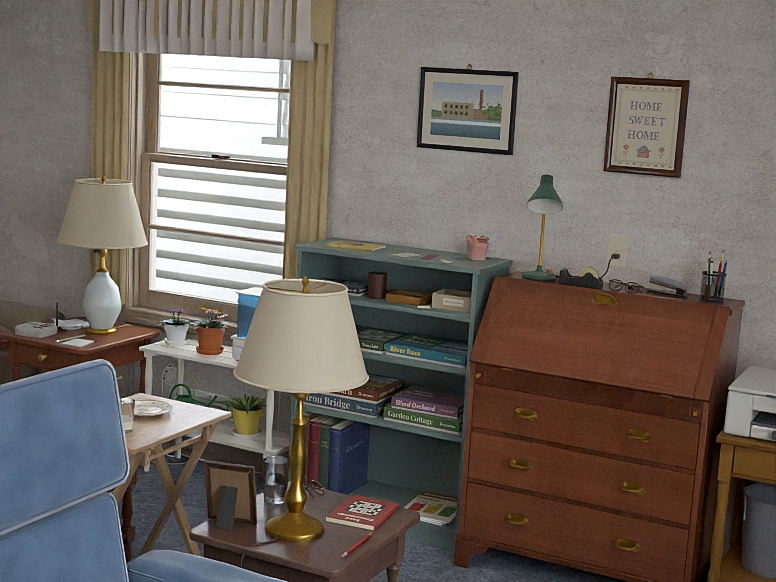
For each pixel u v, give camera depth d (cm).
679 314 392.7
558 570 427.4
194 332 520.1
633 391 387.8
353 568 291.4
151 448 337.6
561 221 437.1
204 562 267.8
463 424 430.5
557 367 399.0
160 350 495.0
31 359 497.3
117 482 261.8
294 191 483.6
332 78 473.7
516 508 413.0
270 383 277.4
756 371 397.4
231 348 506.0
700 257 415.2
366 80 466.7
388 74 462.0
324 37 463.2
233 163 508.5
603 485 396.9
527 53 434.7
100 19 508.0
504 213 447.2
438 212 459.8
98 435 254.0
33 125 550.0
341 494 326.6
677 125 411.9
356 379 284.5
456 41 447.0
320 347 278.2
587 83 425.7
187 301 529.8
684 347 386.5
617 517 396.1
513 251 447.5
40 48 541.9
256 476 509.4
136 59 520.8
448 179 456.0
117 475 260.0
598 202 429.7
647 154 418.1
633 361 390.4
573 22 425.2
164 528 445.6
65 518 248.0
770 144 399.3
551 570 427.0
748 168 403.7
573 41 426.1
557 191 436.3
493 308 418.7
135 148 527.7
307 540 292.7
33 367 533.1
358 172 473.8
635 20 414.8
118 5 505.7
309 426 463.8
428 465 474.3
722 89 404.2
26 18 543.4
